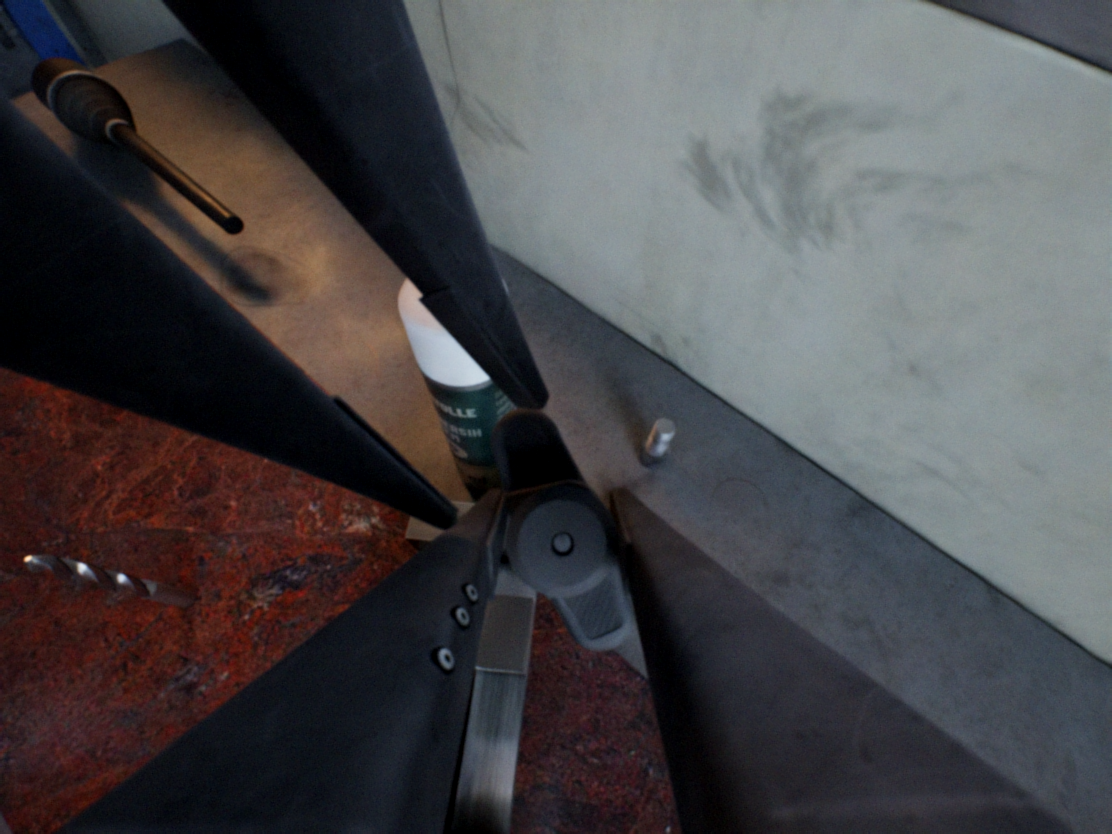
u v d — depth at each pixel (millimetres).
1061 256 276
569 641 419
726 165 371
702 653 67
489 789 326
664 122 380
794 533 482
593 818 362
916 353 372
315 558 438
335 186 89
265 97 80
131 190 652
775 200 364
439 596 81
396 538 451
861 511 497
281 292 584
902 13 251
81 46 1183
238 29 71
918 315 352
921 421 409
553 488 111
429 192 88
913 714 57
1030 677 431
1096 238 261
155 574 422
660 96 368
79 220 56
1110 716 420
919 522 489
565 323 588
